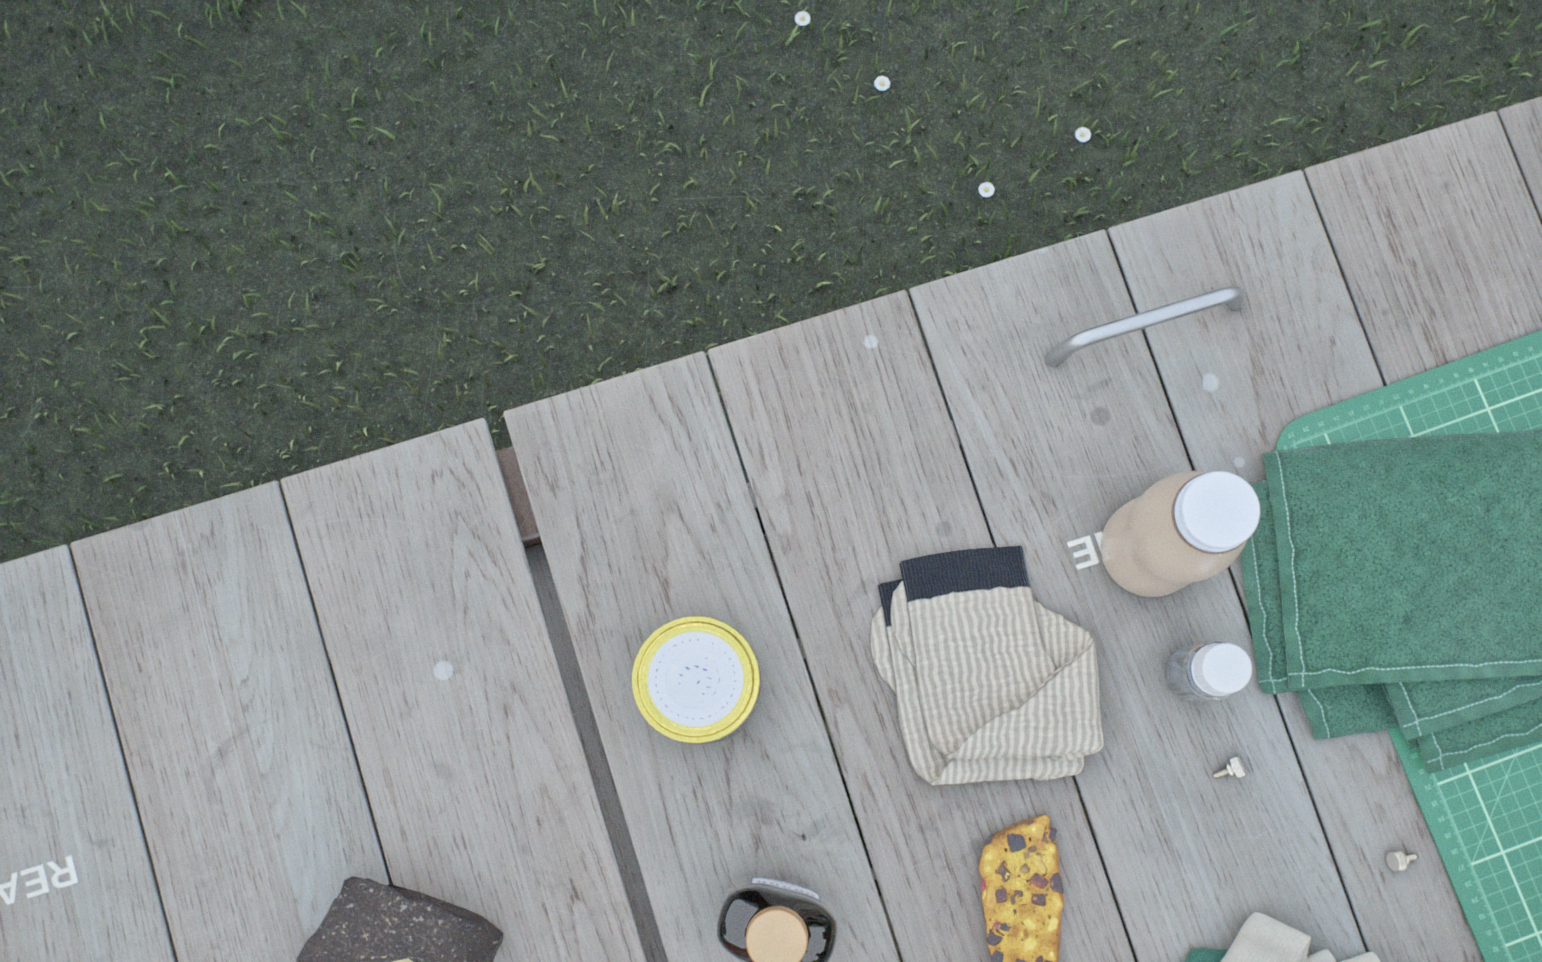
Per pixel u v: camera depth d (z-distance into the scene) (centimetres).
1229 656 96.4
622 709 103.7
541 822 102.7
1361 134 196.5
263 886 102.0
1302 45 198.1
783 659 104.3
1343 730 102.9
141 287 192.8
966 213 194.3
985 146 196.0
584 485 105.9
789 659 104.3
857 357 107.2
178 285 192.8
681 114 196.3
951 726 102.4
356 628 104.4
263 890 102.0
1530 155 109.5
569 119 196.1
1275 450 106.4
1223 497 88.1
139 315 192.3
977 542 105.5
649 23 198.0
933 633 103.1
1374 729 103.1
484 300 192.8
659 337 192.2
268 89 196.5
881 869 102.4
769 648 104.4
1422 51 198.1
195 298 192.6
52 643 104.1
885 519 105.6
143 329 189.9
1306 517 103.0
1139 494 106.0
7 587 104.6
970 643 103.1
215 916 101.7
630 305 192.8
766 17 198.2
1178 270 108.2
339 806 102.7
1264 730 103.8
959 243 194.2
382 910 97.9
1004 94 196.9
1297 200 109.0
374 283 193.0
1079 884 102.3
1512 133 109.8
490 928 99.3
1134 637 104.6
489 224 194.2
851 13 198.3
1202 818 103.0
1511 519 102.3
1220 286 108.1
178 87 196.4
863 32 198.0
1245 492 88.1
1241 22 195.4
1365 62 197.8
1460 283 108.2
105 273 193.0
